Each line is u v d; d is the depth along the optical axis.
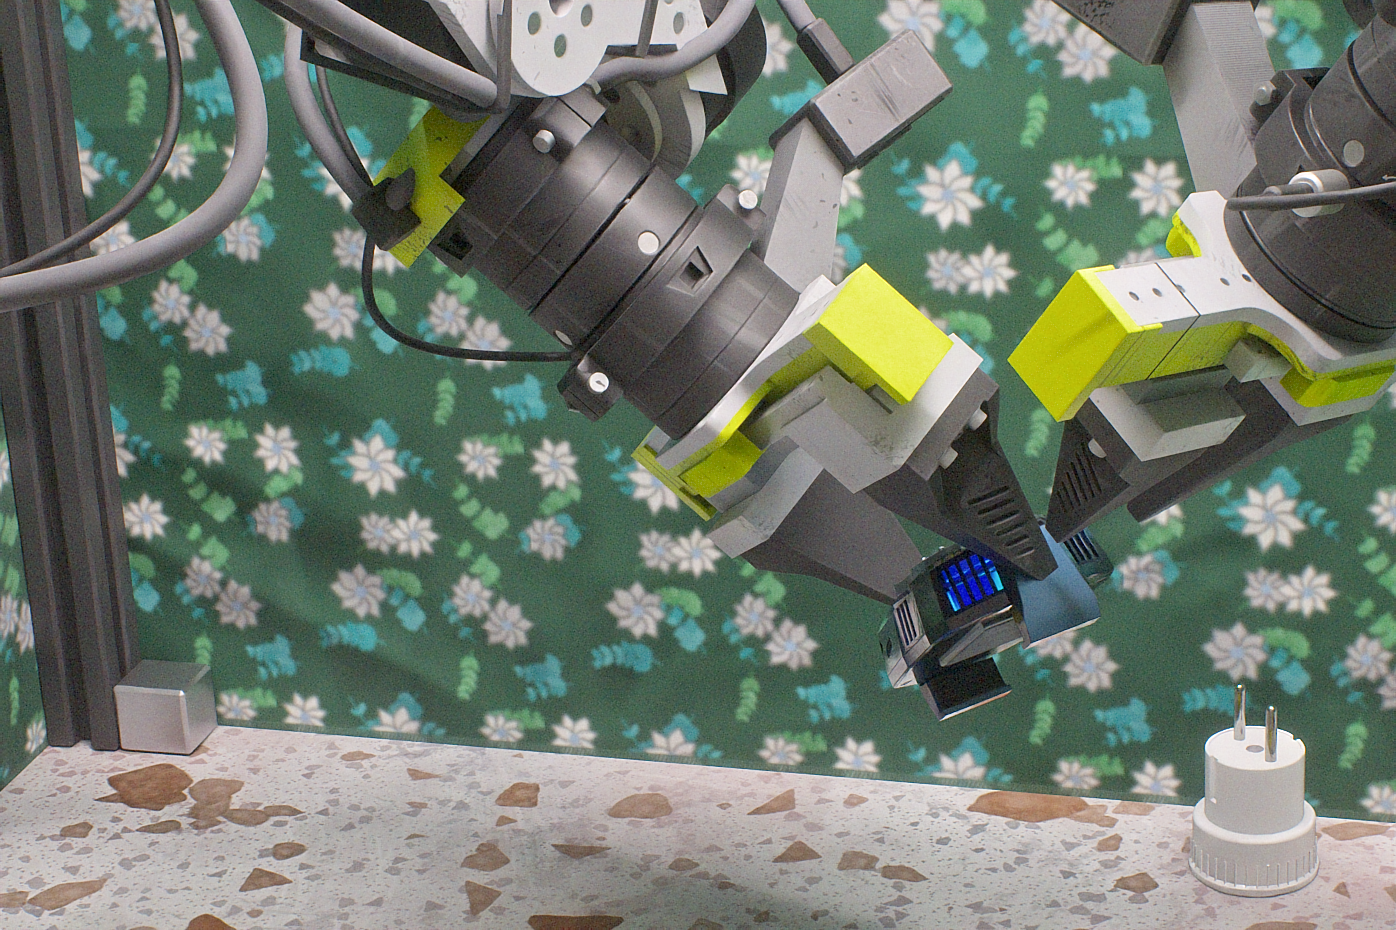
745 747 1.168
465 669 1.189
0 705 1.182
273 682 1.216
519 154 0.881
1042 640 0.893
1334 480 1.067
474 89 0.820
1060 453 0.867
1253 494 1.077
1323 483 1.068
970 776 1.146
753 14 0.943
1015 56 1.045
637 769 1.176
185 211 1.153
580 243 0.890
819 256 0.924
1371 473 1.062
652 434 0.997
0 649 1.180
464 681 1.192
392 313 1.144
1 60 1.119
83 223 1.162
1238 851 1.059
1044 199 1.060
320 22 0.760
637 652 1.166
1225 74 0.837
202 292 1.163
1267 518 1.079
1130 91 1.038
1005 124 1.054
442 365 1.146
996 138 1.057
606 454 1.140
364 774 1.184
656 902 1.081
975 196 1.066
